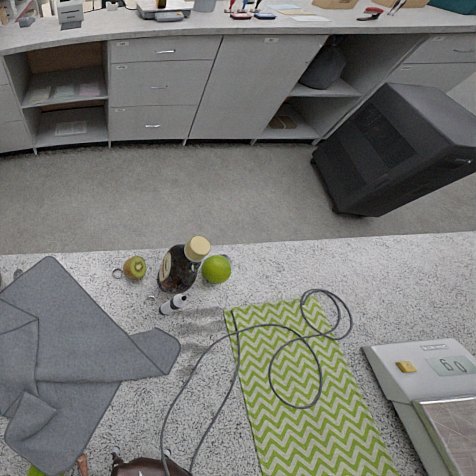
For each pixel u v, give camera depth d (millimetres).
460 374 225
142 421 292
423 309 297
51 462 252
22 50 1116
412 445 222
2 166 1924
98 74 1637
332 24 922
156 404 301
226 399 287
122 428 291
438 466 192
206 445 265
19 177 1823
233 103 1381
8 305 395
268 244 400
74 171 1776
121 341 347
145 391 313
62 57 1652
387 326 295
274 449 247
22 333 376
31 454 267
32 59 1660
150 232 1439
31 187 1748
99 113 1996
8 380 327
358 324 305
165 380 316
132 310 378
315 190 1440
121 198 1595
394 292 318
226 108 1422
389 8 1013
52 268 432
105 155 1831
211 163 1675
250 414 272
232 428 270
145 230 1450
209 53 1108
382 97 1016
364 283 334
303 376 283
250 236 1334
